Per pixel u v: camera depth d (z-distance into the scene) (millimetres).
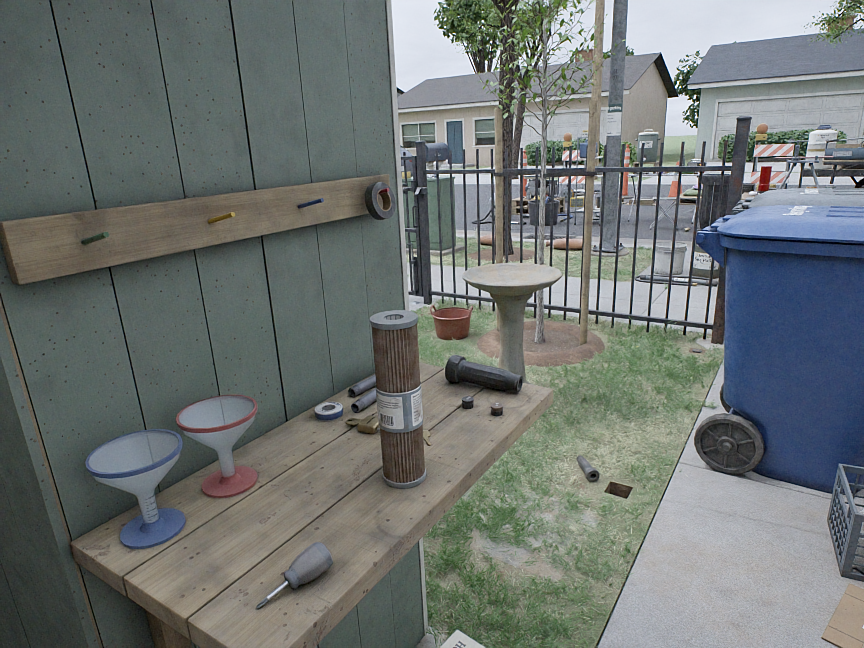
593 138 3314
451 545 2005
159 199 787
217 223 845
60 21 657
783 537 1941
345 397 1129
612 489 2335
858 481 2122
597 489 2278
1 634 1072
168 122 782
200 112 820
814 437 2117
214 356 898
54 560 761
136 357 790
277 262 976
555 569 1866
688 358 3445
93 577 781
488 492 2257
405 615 1514
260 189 919
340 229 1097
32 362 682
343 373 1163
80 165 696
